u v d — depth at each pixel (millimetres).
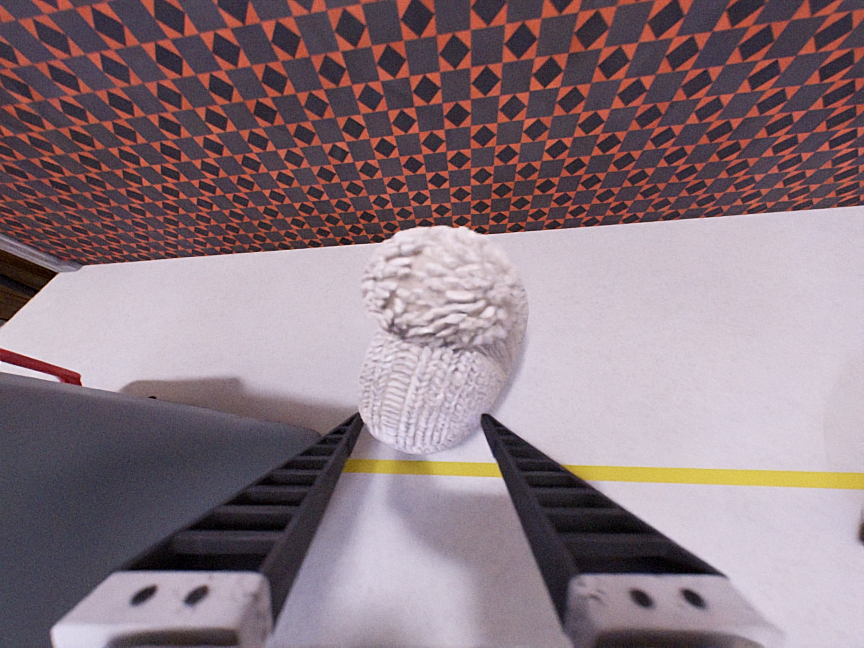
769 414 244
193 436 127
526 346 309
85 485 88
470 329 116
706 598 69
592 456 242
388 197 361
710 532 206
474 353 145
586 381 279
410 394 144
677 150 300
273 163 319
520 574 205
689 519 211
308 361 333
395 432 163
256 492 109
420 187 347
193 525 91
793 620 178
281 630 204
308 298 392
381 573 215
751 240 355
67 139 295
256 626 70
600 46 222
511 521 223
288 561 87
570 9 203
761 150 299
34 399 82
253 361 342
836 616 176
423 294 104
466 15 207
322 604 209
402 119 274
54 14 208
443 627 195
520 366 297
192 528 91
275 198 365
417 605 202
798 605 181
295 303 390
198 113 271
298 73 240
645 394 265
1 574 74
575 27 212
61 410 86
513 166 319
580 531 99
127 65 236
